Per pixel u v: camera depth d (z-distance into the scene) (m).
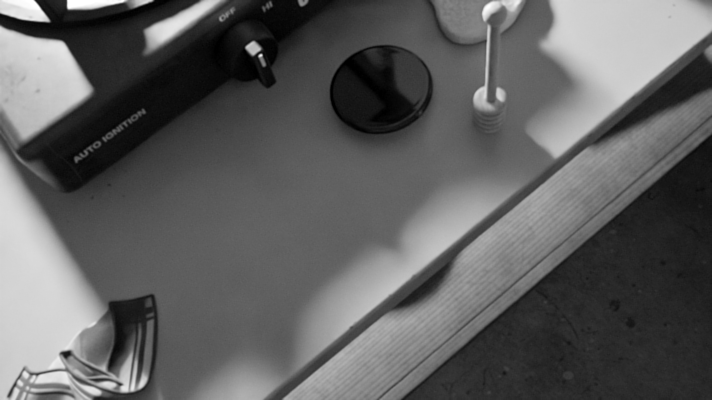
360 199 0.447
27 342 0.439
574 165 0.965
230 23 0.436
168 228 0.458
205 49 0.437
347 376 0.892
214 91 0.497
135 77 0.421
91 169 0.448
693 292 1.130
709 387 1.069
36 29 0.443
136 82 0.422
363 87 0.463
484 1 0.482
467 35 0.473
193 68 0.442
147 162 0.481
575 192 0.949
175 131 0.488
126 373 0.420
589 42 0.470
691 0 0.472
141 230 0.460
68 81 0.423
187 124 0.489
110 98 0.419
